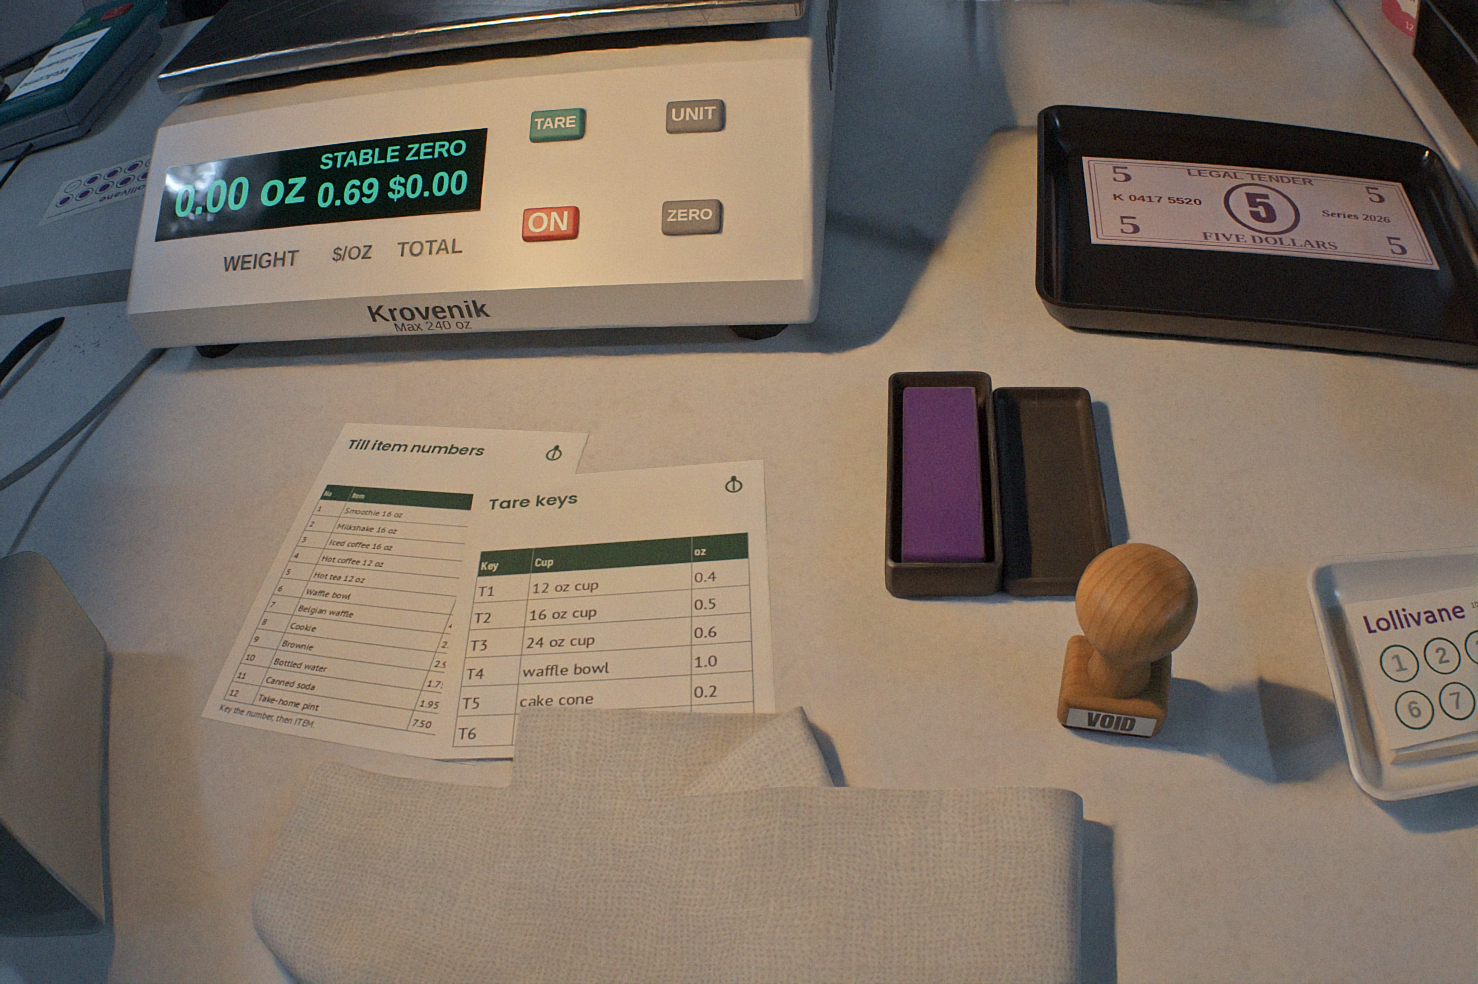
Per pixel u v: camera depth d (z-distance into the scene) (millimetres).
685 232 407
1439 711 281
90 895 279
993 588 342
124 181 612
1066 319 416
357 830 302
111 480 428
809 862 280
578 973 272
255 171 441
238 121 447
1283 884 268
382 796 315
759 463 394
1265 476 365
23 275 560
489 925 283
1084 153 501
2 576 317
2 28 2123
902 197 496
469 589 368
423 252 423
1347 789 283
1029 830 273
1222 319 395
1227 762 296
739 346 438
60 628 324
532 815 308
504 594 365
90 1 2313
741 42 427
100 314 515
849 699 327
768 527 375
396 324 433
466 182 424
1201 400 393
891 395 388
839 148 529
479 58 446
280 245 434
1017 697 321
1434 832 267
